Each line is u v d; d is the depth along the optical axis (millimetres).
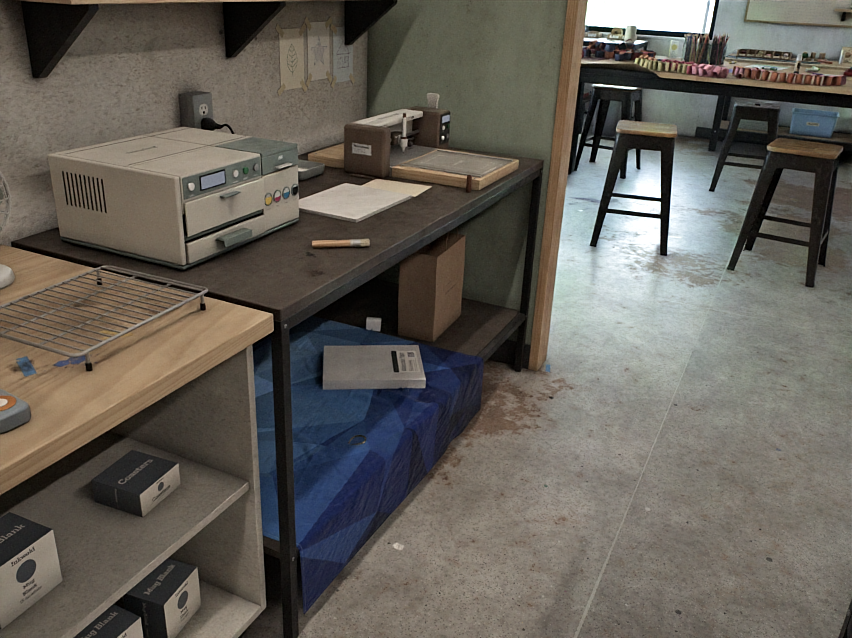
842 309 3640
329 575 1789
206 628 1585
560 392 2796
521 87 2594
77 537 1357
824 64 6538
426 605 1826
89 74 1751
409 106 2799
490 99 2656
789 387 2903
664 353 3127
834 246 4538
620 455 2439
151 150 1655
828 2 6769
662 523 2139
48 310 1340
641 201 5300
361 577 1902
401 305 2577
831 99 4018
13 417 992
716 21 7224
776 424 2652
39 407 1050
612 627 1787
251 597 1651
